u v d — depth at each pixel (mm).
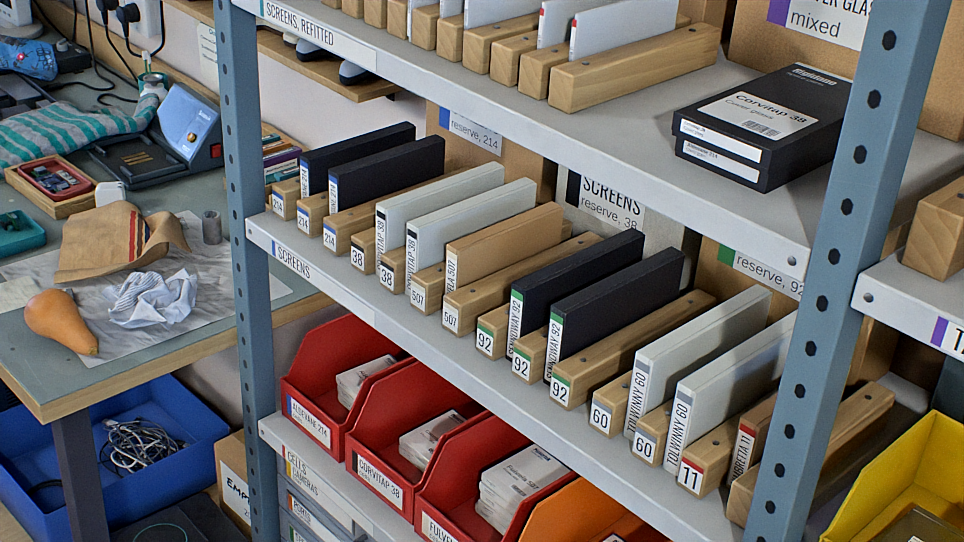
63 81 2276
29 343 1508
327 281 1285
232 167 1362
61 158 1924
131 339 1527
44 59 2290
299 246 1334
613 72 976
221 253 1733
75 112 2032
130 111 2169
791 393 831
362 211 1330
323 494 1516
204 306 1605
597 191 1306
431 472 1356
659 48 1010
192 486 2300
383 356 1619
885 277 753
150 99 2050
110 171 1916
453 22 1039
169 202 1865
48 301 1483
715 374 991
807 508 894
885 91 697
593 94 970
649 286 1158
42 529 2100
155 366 1503
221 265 1701
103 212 1741
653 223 1259
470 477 1416
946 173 901
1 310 1570
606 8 979
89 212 1752
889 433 1091
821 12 1005
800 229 805
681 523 971
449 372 1161
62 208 1792
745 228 815
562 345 1090
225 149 1360
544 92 981
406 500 1384
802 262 788
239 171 1353
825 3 999
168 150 1986
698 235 1257
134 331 1543
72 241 1694
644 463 1033
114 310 1555
